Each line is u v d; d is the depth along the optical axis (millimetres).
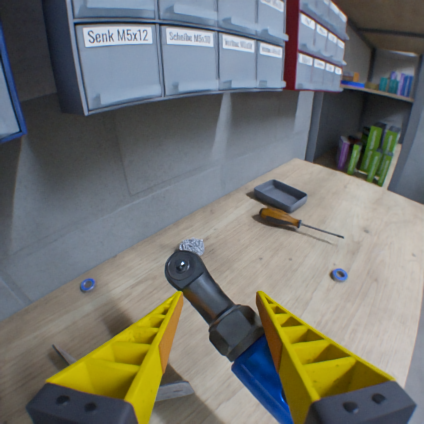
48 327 262
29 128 215
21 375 194
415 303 271
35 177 246
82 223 329
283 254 392
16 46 160
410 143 555
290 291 324
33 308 285
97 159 306
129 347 85
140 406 59
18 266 264
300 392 62
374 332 247
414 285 300
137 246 419
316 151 973
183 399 201
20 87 186
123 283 343
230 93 444
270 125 605
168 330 107
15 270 261
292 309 297
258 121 557
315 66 395
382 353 220
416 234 413
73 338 254
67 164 274
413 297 281
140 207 404
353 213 493
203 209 522
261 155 633
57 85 206
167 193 439
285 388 77
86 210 325
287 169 713
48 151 247
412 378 748
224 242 425
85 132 275
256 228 457
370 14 601
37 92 204
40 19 162
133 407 53
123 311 298
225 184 565
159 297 322
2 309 256
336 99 939
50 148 247
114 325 278
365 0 492
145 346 86
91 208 330
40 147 236
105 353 81
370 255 373
